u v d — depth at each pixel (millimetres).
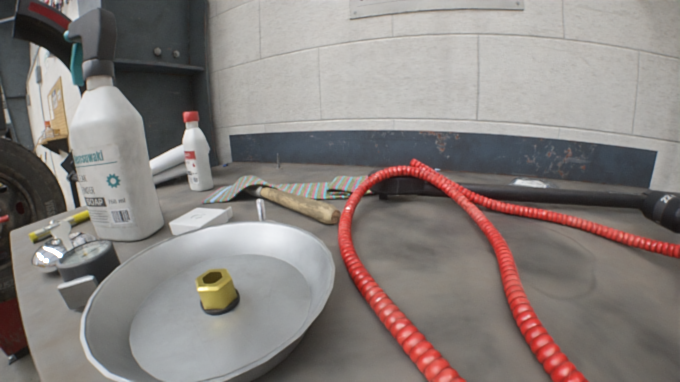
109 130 179
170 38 611
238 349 103
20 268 137
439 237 226
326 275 136
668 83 295
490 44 442
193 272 165
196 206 329
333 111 621
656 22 268
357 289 160
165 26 583
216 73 722
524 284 147
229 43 670
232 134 768
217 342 106
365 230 249
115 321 97
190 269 168
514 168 458
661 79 301
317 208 262
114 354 75
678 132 310
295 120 668
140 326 107
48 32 631
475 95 489
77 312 110
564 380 69
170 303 130
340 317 135
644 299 102
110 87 186
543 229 224
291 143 635
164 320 115
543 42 397
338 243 224
